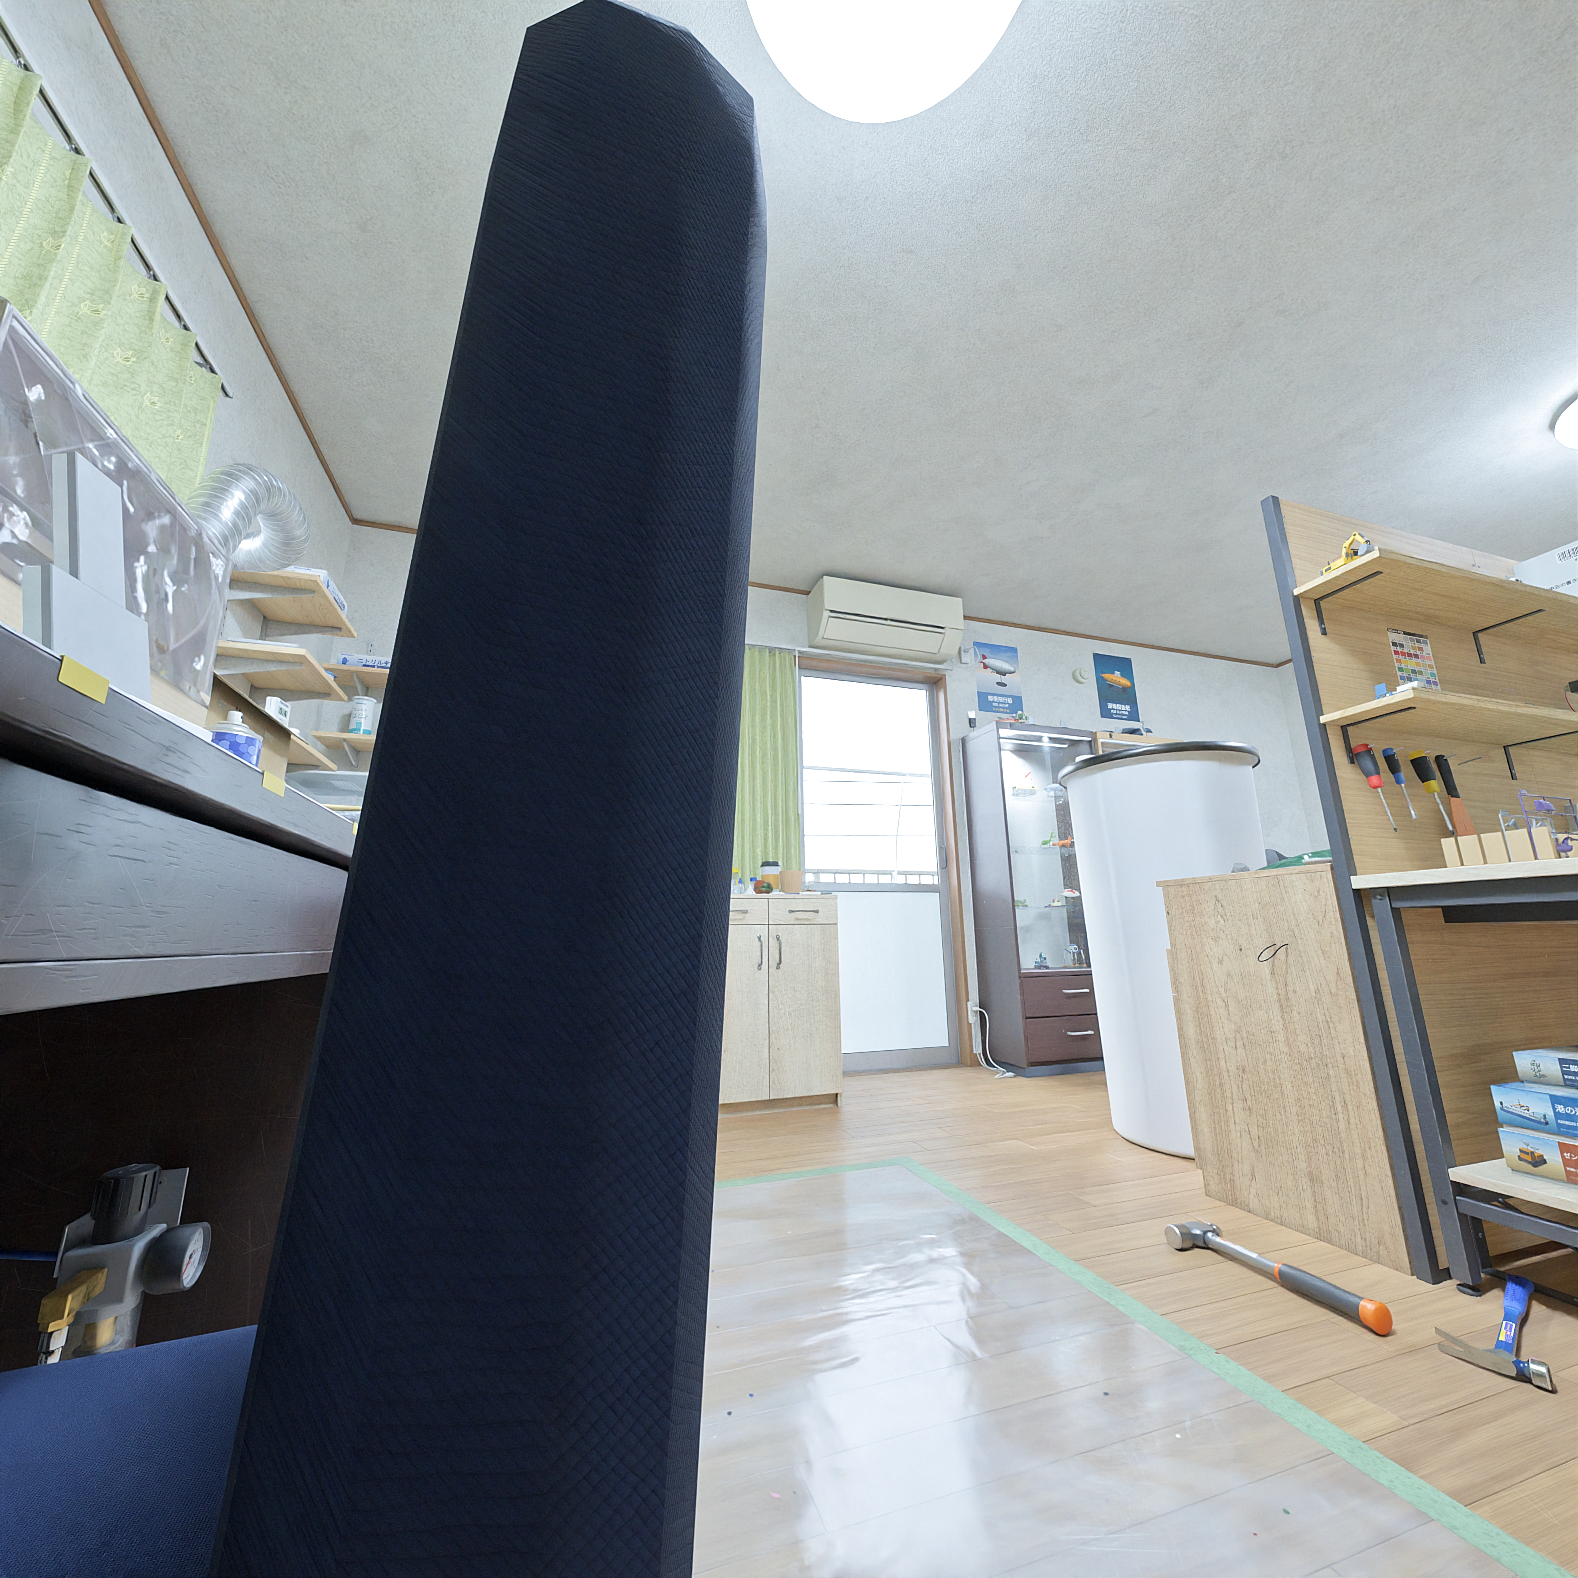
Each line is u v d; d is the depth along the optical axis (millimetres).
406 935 60
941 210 1690
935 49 1300
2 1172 493
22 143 1091
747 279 92
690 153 89
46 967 227
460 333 83
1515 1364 931
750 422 95
